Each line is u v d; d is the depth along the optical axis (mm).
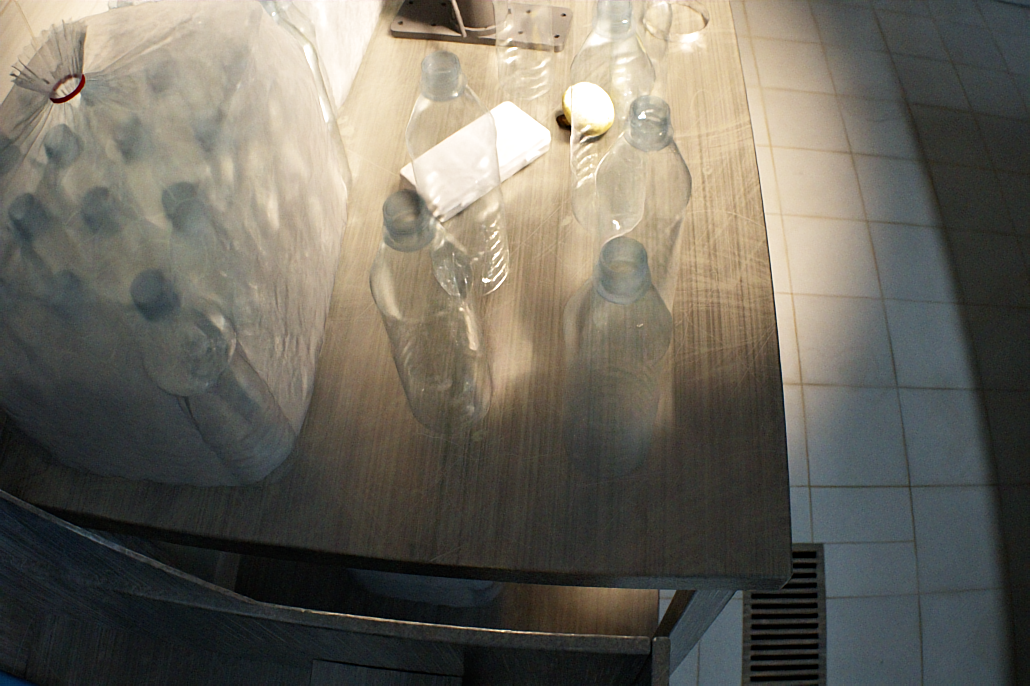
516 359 666
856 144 1845
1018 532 1320
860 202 1750
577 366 659
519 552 582
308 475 623
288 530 600
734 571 563
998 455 1406
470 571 590
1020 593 1257
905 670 1218
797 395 1513
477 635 475
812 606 1366
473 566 581
